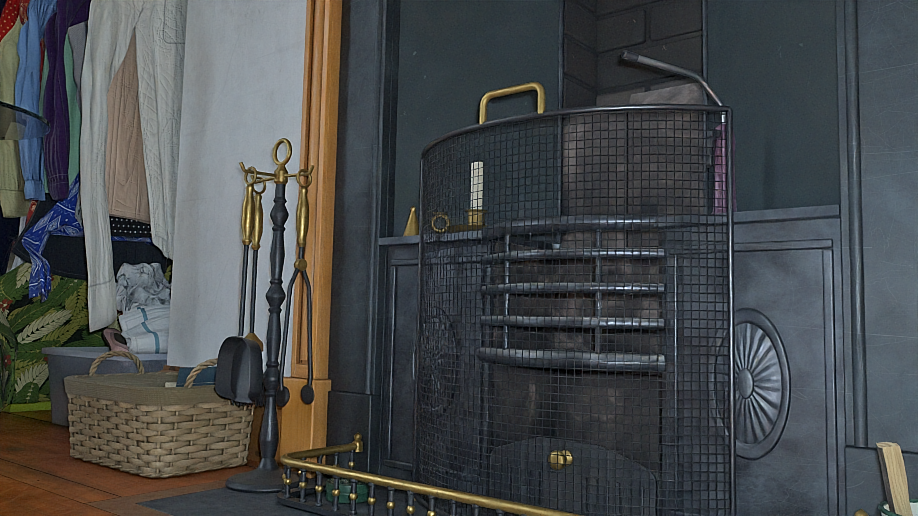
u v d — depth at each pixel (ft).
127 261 7.107
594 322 3.298
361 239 4.408
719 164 3.025
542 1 4.534
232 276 5.266
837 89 2.872
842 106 2.853
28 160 5.870
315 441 4.353
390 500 3.255
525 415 4.106
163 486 4.053
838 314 2.870
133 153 5.862
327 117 4.564
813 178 3.109
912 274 2.664
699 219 3.157
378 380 4.274
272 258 4.226
